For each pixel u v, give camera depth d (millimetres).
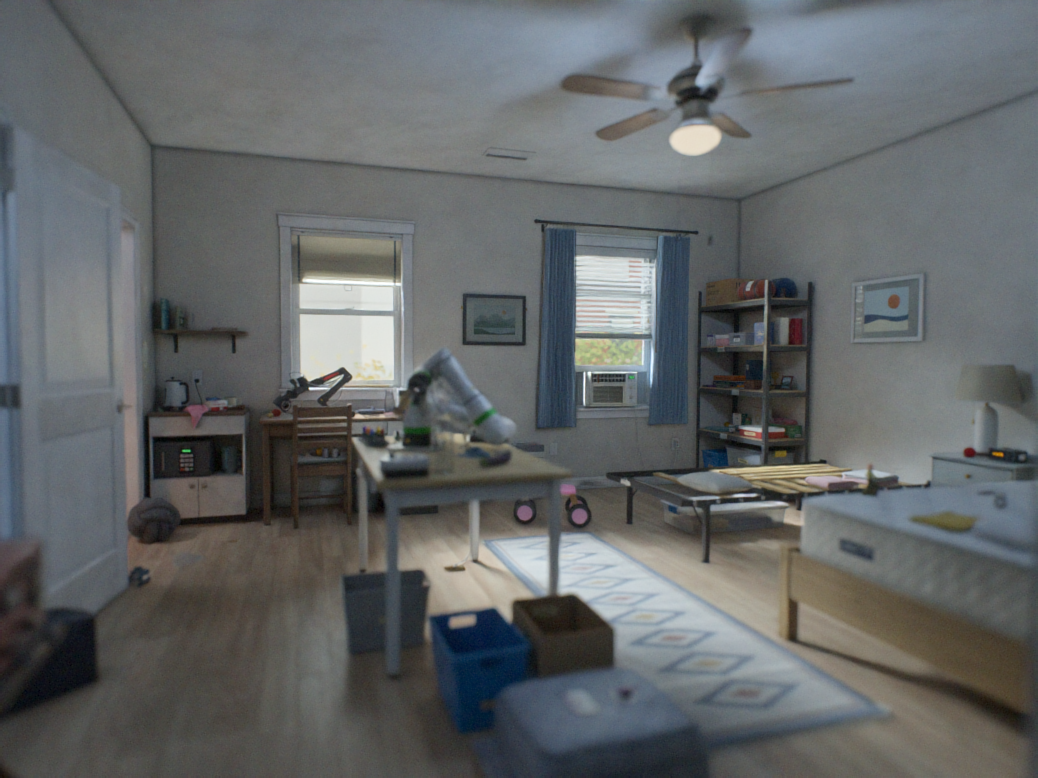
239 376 5130
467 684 2075
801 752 2000
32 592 1539
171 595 3301
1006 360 4020
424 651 2680
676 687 2385
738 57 3424
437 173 5536
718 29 3135
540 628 2519
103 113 3707
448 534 4473
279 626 2926
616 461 6155
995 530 2056
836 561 2566
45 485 2640
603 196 6006
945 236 4394
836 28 3121
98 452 3074
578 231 5945
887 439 4845
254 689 2367
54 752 1984
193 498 4650
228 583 3482
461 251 5626
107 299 3185
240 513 4749
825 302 5407
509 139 4714
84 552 2941
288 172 5179
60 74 3048
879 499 2698
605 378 6039
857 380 5102
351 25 3112
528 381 5858
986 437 3909
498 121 4358
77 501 2881
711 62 2686
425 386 3107
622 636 2822
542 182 5822
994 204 4081
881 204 4877
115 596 3240
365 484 3659
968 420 4253
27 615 1514
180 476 4645
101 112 3670
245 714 2200
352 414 4900
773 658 2620
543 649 2151
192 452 4654
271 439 5129
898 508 2539
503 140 4736
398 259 5478
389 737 2070
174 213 4946
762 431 5441
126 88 3850
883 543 2356
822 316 5440
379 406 5468
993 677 1952
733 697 2315
